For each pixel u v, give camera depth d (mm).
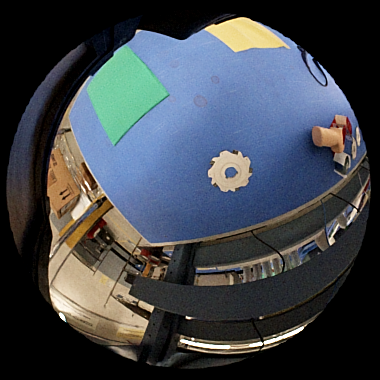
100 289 1526
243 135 184
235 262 297
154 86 156
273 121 152
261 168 207
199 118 185
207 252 384
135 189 306
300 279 87
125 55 98
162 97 169
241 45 64
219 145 205
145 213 351
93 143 253
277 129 157
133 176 284
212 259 346
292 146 162
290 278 107
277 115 142
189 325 147
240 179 226
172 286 235
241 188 241
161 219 348
